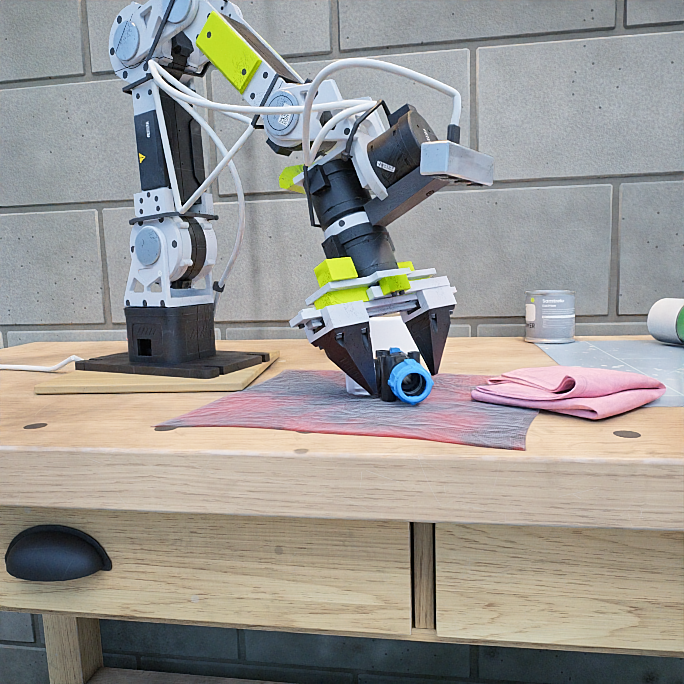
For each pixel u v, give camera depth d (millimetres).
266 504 422
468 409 514
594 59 919
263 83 576
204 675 1178
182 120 686
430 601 488
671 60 903
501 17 932
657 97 913
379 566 475
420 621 491
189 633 1171
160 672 1119
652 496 380
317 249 1026
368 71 973
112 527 508
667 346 823
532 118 945
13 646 1245
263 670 1156
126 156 1058
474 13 937
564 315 876
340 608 486
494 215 974
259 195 1034
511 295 988
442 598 471
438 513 404
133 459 434
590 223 953
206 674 1177
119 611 519
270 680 1157
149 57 634
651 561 441
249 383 654
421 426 466
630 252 950
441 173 467
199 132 705
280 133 561
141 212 677
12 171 1096
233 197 1042
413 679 1112
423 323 583
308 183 556
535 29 927
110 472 438
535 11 923
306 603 490
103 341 1096
